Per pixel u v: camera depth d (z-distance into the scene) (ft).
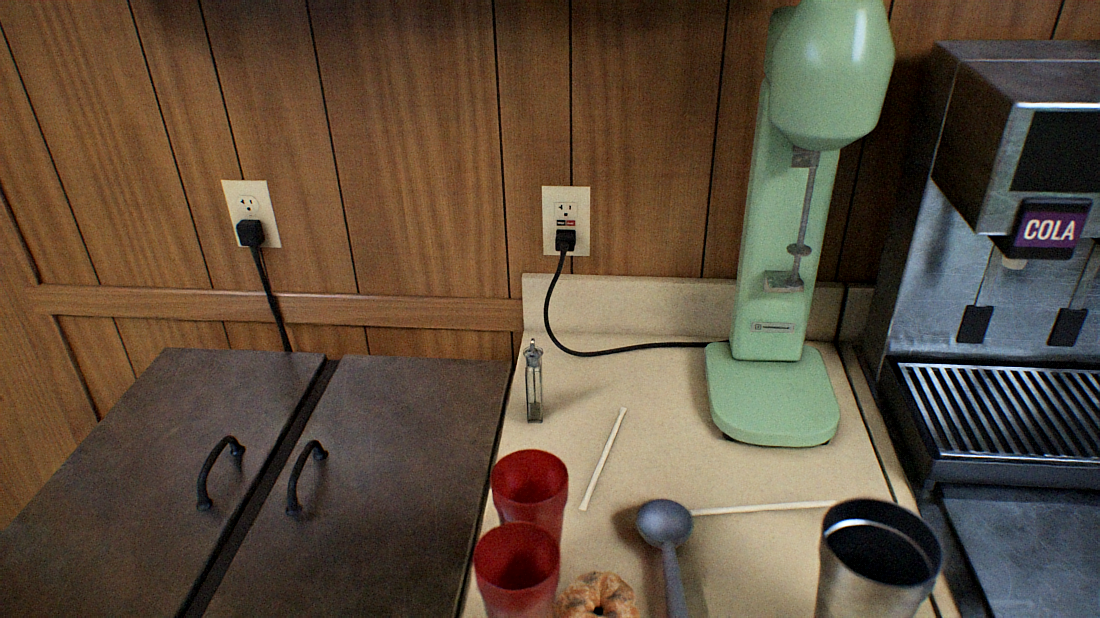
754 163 3.238
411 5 3.402
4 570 3.025
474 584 2.812
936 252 3.319
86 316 4.521
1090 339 3.472
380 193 3.908
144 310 4.398
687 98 3.503
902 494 3.132
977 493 3.110
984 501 3.037
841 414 3.552
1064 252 2.697
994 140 2.596
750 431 3.312
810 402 3.456
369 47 3.518
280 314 4.319
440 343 4.377
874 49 2.509
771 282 3.333
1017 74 2.721
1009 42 3.084
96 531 3.182
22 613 2.858
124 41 3.615
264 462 3.511
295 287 4.268
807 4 2.560
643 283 3.957
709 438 3.436
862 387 3.713
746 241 3.394
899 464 3.275
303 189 3.938
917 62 3.325
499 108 3.611
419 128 3.703
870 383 3.716
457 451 3.535
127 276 4.338
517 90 3.558
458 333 4.328
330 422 3.724
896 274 3.476
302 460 3.298
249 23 3.513
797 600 2.725
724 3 3.273
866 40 2.498
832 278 3.918
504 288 4.139
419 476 3.406
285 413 3.788
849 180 3.635
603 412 3.601
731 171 3.667
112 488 3.386
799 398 3.481
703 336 4.096
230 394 3.924
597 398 3.688
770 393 3.515
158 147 3.891
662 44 3.387
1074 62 2.829
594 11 3.341
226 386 3.980
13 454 5.425
